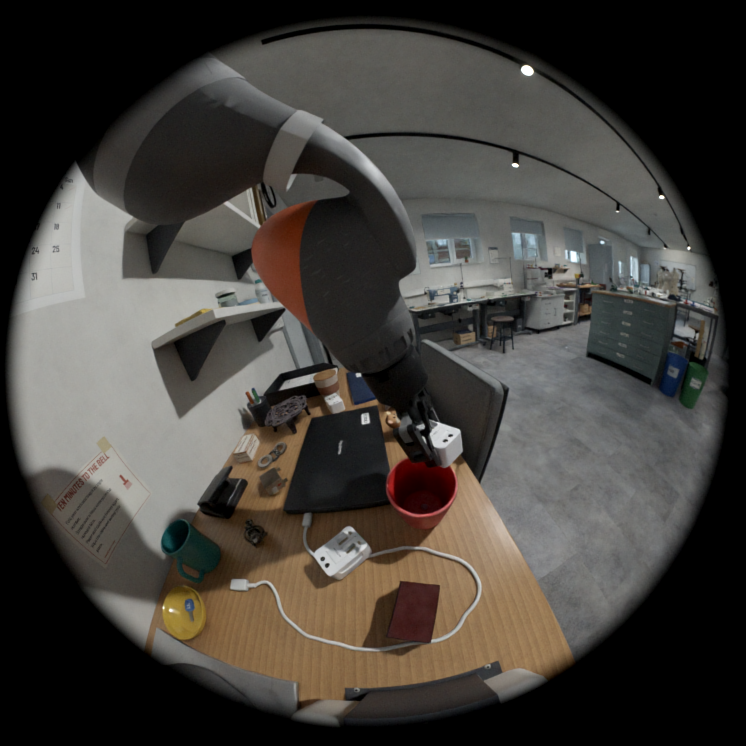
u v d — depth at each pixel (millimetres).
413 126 837
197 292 503
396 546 235
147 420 276
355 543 220
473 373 388
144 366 292
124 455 194
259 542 245
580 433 903
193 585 147
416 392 209
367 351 177
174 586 128
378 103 582
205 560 183
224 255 667
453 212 2453
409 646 91
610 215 1492
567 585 256
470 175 1614
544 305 2516
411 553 219
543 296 2462
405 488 304
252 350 832
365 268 143
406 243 135
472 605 122
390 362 200
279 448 518
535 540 520
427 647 85
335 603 160
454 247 2848
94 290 149
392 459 410
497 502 779
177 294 412
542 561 417
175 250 387
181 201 62
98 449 140
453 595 145
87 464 106
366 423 518
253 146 56
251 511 325
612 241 2469
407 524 266
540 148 753
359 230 126
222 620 104
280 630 113
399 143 1071
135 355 269
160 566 146
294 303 166
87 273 121
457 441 244
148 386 297
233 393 633
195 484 354
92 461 119
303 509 304
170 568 161
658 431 465
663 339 576
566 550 395
